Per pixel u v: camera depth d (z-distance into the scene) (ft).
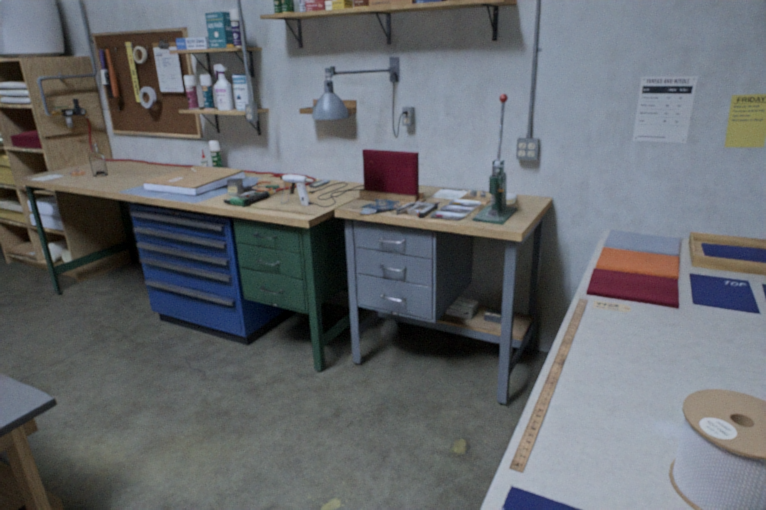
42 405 5.683
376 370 9.368
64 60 12.347
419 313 8.487
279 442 7.694
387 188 8.743
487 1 7.583
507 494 3.504
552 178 8.690
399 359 9.682
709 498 3.275
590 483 3.576
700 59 7.226
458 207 8.272
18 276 13.956
